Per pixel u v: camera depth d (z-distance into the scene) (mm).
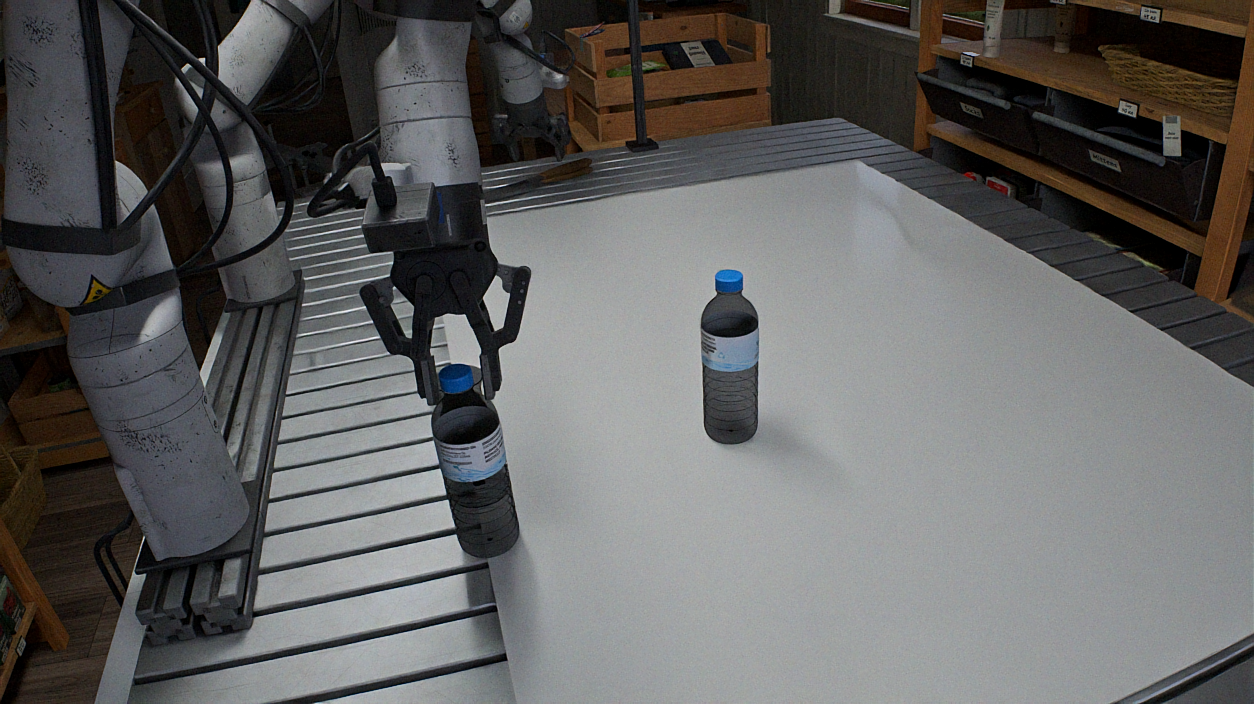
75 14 460
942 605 620
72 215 510
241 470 795
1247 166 1073
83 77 480
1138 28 1768
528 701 575
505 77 1402
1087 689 534
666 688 577
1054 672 551
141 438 608
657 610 644
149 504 638
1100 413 820
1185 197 1173
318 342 1102
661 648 610
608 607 650
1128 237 1555
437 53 582
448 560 714
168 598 630
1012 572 642
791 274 1173
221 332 1161
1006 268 1143
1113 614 590
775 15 3663
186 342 633
